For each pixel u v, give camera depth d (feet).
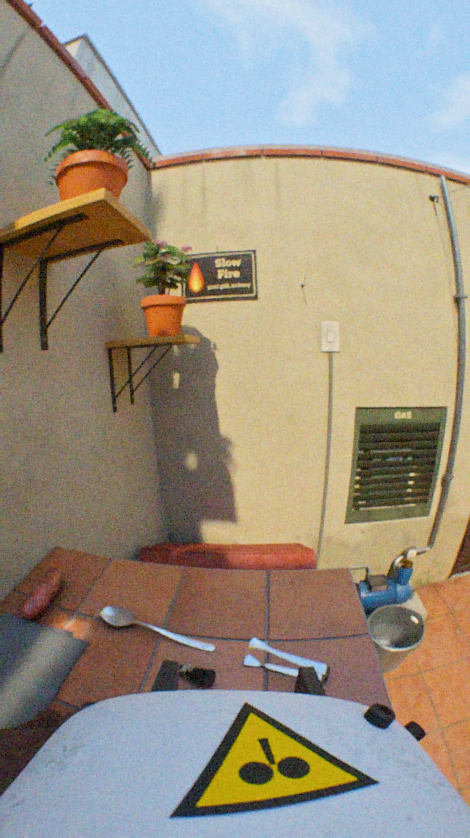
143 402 3.681
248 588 1.485
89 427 2.432
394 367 3.510
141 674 0.913
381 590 3.582
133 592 1.436
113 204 1.146
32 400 1.706
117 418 2.972
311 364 3.628
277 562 2.883
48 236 1.312
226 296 3.539
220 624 1.230
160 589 1.476
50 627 1.081
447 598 3.670
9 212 1.242
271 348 3.640
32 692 0.683
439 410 3.573
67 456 2.092
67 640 1.021
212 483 4.100
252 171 3.145
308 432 3.811
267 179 3.155
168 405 3.931
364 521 4.027
